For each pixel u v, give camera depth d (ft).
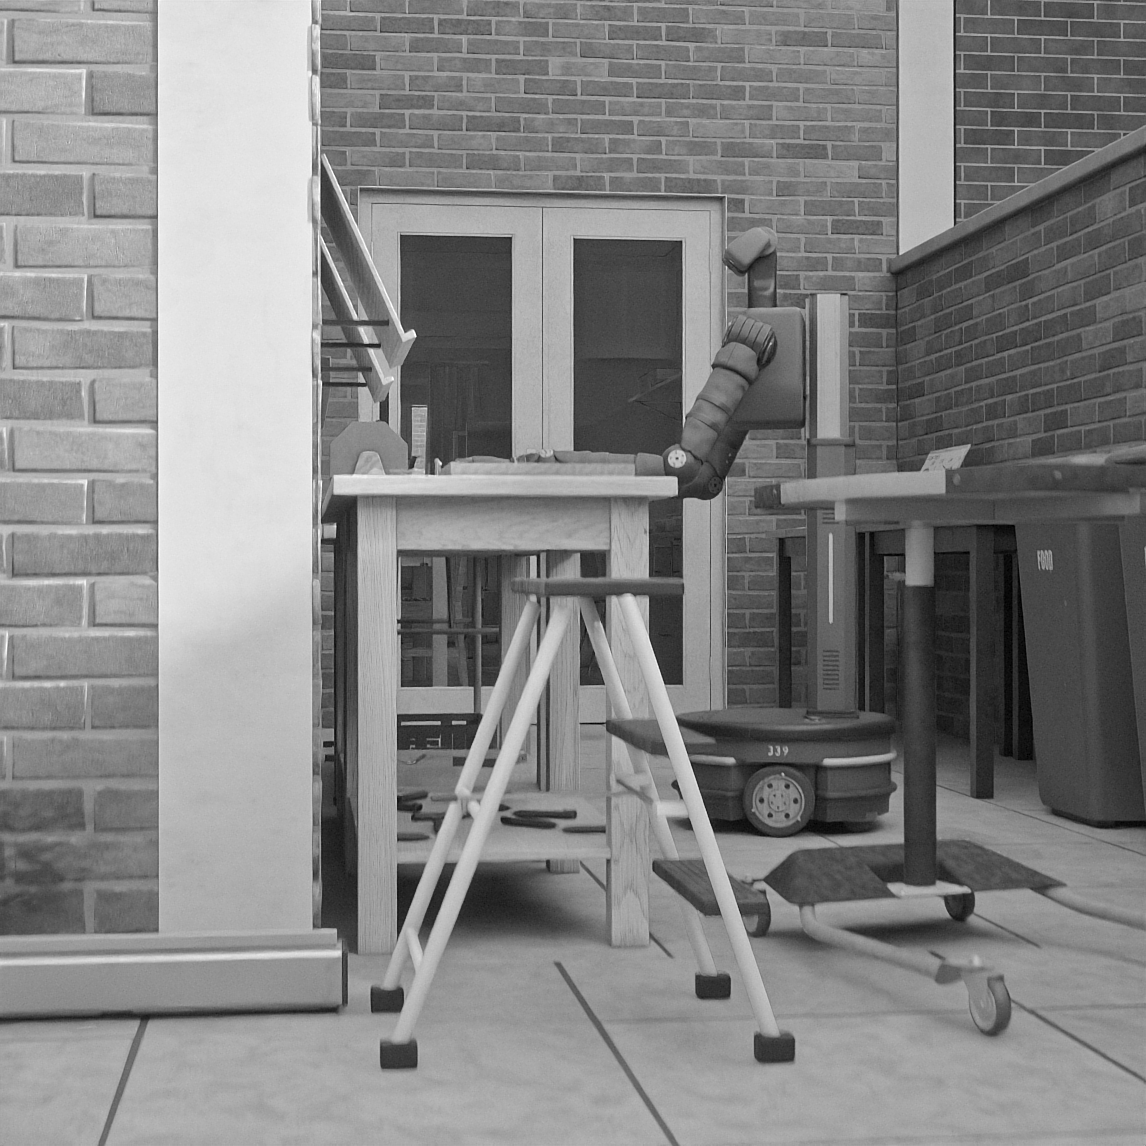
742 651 26.389
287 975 9.082
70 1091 7.794
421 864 13.826
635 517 10.742
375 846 10.557
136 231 9.764
